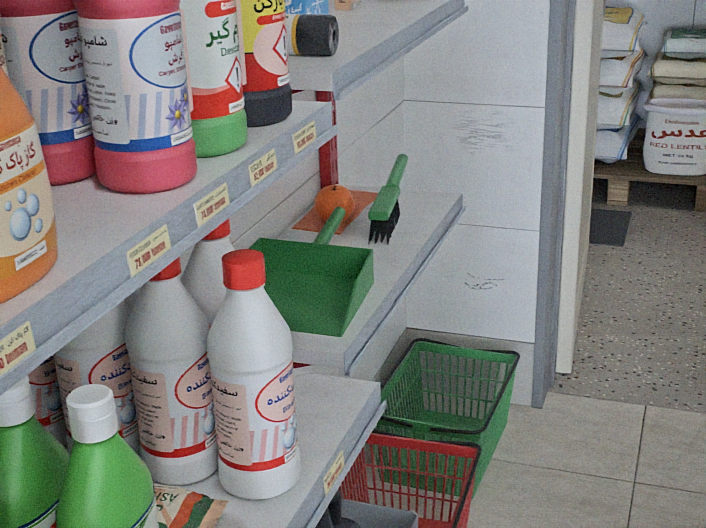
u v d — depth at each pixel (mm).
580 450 2667
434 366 2819
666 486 2509
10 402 720
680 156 4275
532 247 2689
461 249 2759
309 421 1162
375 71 1395
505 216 2680
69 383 1039
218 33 893
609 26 4279
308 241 1821
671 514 2406
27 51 818
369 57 1386
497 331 2819
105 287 718
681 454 2635
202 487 1049
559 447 2683
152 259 772
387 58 1465
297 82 1279
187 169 851
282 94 1028
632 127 4658
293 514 1002
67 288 674
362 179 2380
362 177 2378
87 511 701
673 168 4308
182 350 989
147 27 788
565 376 3032
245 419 982
